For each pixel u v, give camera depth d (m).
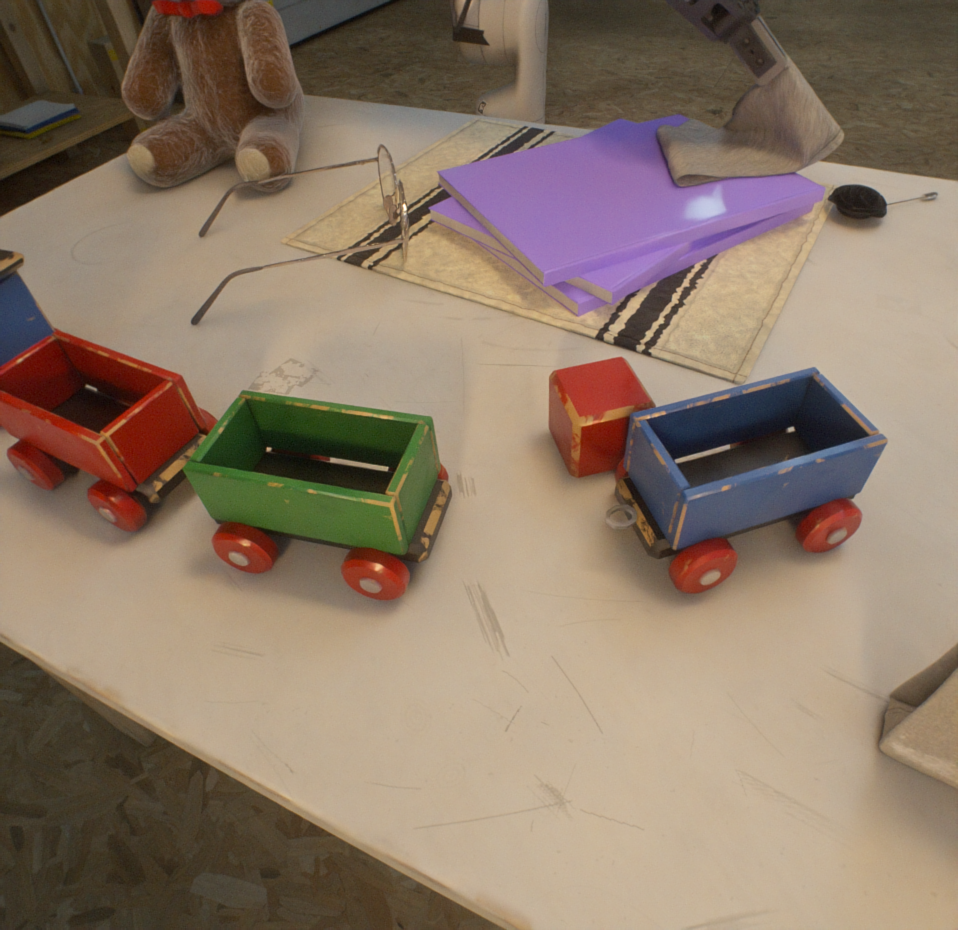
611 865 0.201
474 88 2.401
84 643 0.262
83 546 0.296
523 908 0.194
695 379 0.360
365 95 2.399
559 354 0.380
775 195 0.444
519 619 0.263
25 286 0.339
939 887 0.192
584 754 0.225
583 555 0.283
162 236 0.504
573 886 0.197
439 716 0.236
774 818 0.208
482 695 0.241
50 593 0.279
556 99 2.284
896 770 0.216
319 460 0.294
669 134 0.494
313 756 0.228
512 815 0.212
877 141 1.940
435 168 0.564
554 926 0.190
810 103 0.443
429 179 0.549
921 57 2.491
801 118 0.448
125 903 0.667
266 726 0.236
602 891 0.196
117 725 0.748
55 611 0.273
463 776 0.221
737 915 0.190
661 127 0.510
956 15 2.909
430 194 0.528
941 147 1.896
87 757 0.774
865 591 0.264
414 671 0.249
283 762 0.227
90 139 2.219
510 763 0.224
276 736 0.233
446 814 0.213
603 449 0.300
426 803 0.216
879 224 0.472
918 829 0.203
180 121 0.551
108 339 0.410
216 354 0.394
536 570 0.278
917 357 0.365
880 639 0.249
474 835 0.208
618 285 0.390
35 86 1.945
